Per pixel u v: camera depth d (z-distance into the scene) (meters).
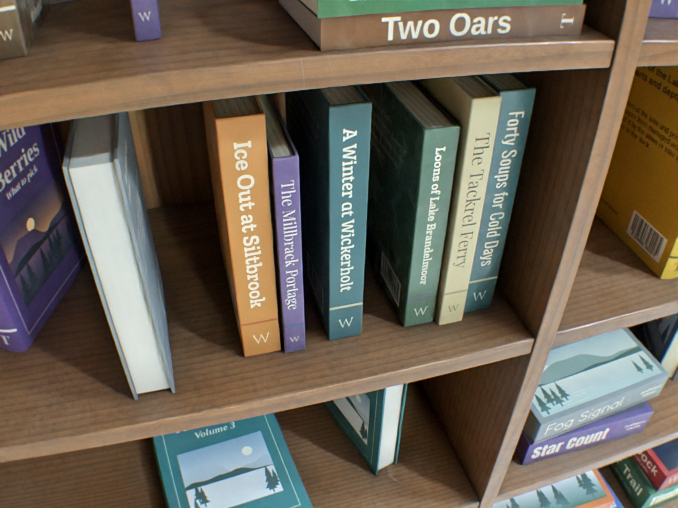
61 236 0.562
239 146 0.399
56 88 0.291
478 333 0.550
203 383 0.496
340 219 0.460
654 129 0.589
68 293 0.578
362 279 0.505
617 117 0.411
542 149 0.485
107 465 0.753
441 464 0.774
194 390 0.490
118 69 0.308
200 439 0.758
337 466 0.769
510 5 0.348
